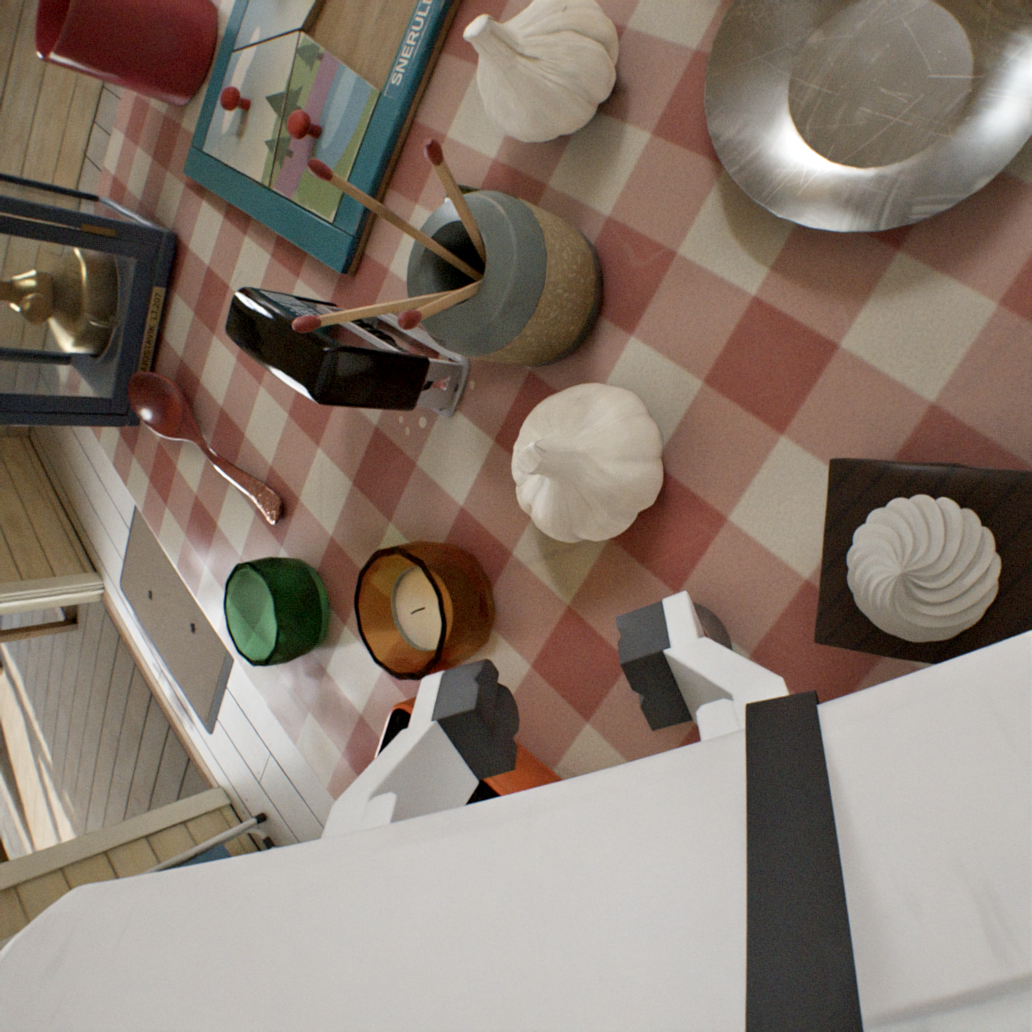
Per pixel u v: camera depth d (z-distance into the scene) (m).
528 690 0.301
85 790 2.770
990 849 0.058
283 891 0.091
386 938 0.078
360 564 0.361
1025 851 0.056
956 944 0.052
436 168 0.190
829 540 0.184
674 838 0.074
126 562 2.244
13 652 3.289
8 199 0.363
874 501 0.177
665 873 0.071
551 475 0.229
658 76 0.246
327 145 0.345
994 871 0.056
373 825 0.107
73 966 0.092
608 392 0.239
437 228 0.240
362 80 0.327
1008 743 0.066
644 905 0.069
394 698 0.353
